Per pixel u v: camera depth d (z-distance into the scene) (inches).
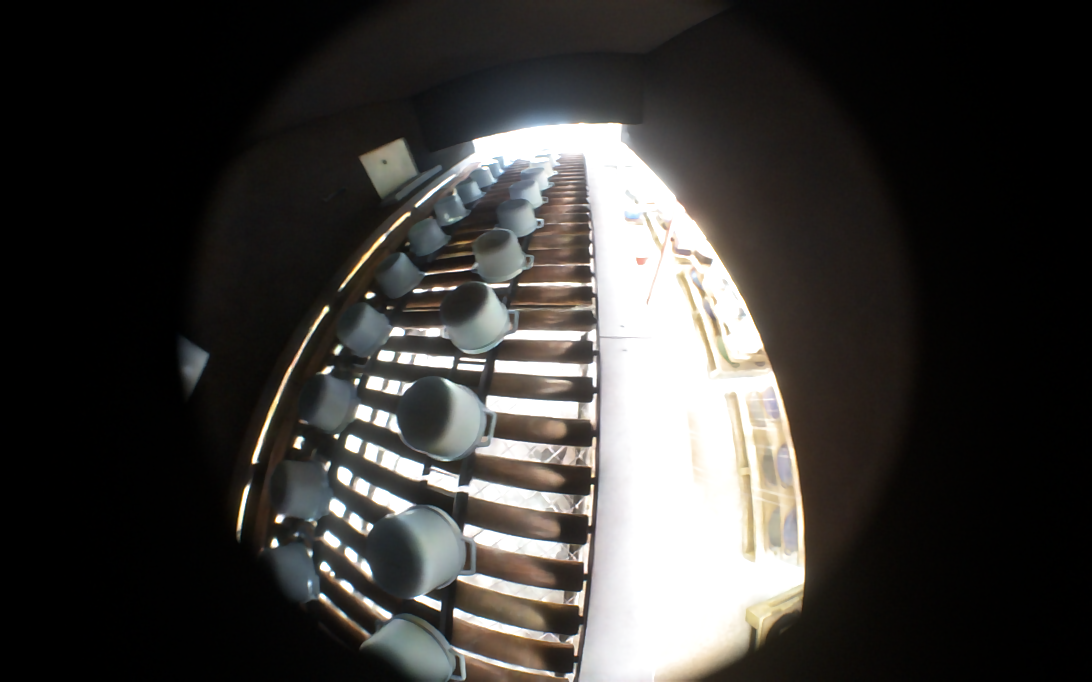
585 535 16.79
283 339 25.53
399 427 17.66
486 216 58.78
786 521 22.33
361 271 42.30
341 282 39.49
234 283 14.96
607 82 42.34
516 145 100.36
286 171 19.60
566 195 61.85
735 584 22.97
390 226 53.17
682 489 40.71
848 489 5.49
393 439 24.09
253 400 18.15
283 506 11.13
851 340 7.86
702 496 38.58
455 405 19.10
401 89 33.00
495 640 10.08
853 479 5.40
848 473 5.98
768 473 32.12
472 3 9.20
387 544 11.13
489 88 45.41
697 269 67.12
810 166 8.84
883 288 5.06
